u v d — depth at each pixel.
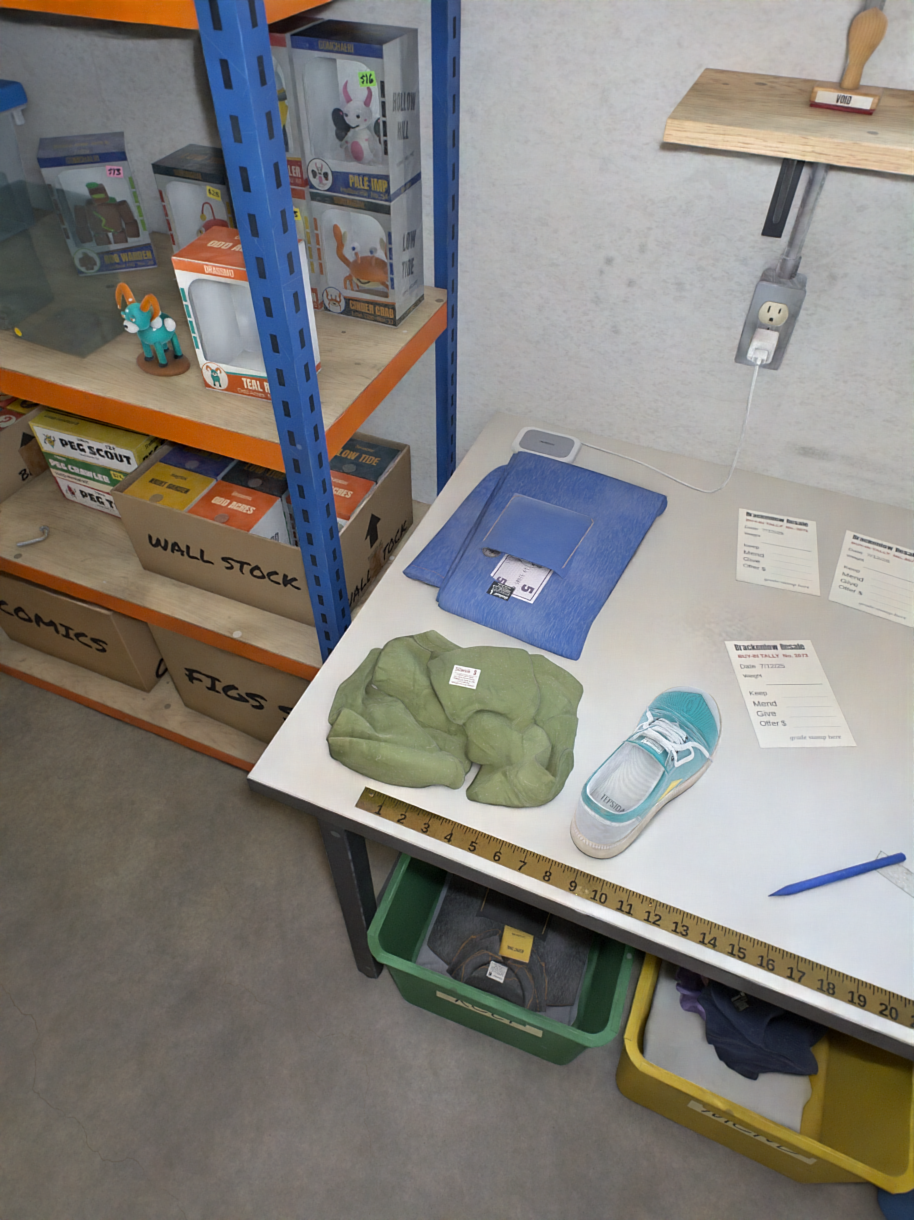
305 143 0.923
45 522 1.413
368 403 0.970
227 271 0.817
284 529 1.250
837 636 0.930
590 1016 1.248
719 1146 1.212
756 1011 1.190
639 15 0.830
